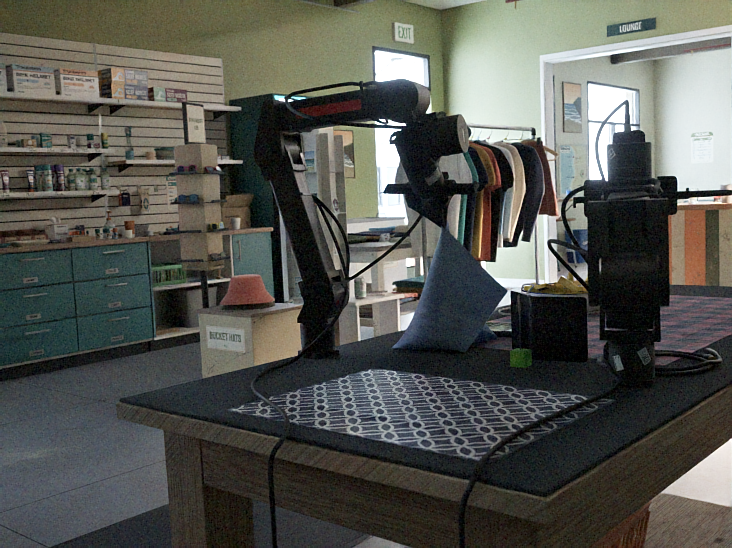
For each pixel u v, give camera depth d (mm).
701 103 13762
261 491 1103
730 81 13434
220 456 1152
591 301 928
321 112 1402
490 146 5121
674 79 14007
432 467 853
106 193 6106
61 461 3605
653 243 904
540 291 1868
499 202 5112
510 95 9105
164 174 6772
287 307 4343
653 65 14212
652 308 925
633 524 1711
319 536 2672
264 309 4304
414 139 1340
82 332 5716
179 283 6445
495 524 864
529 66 8921
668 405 1047
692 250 5744
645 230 966
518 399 1106
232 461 1136
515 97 9068
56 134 6070
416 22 9246
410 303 5898
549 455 872
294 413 1086
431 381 1235
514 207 5315
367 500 979
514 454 881
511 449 895
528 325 1368
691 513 2074
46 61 5985
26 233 5735
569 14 8567
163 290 6790
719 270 5641
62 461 3604
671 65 14016
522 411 1046
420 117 1338
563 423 985
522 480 801
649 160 1189
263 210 7093
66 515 2967
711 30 7669
